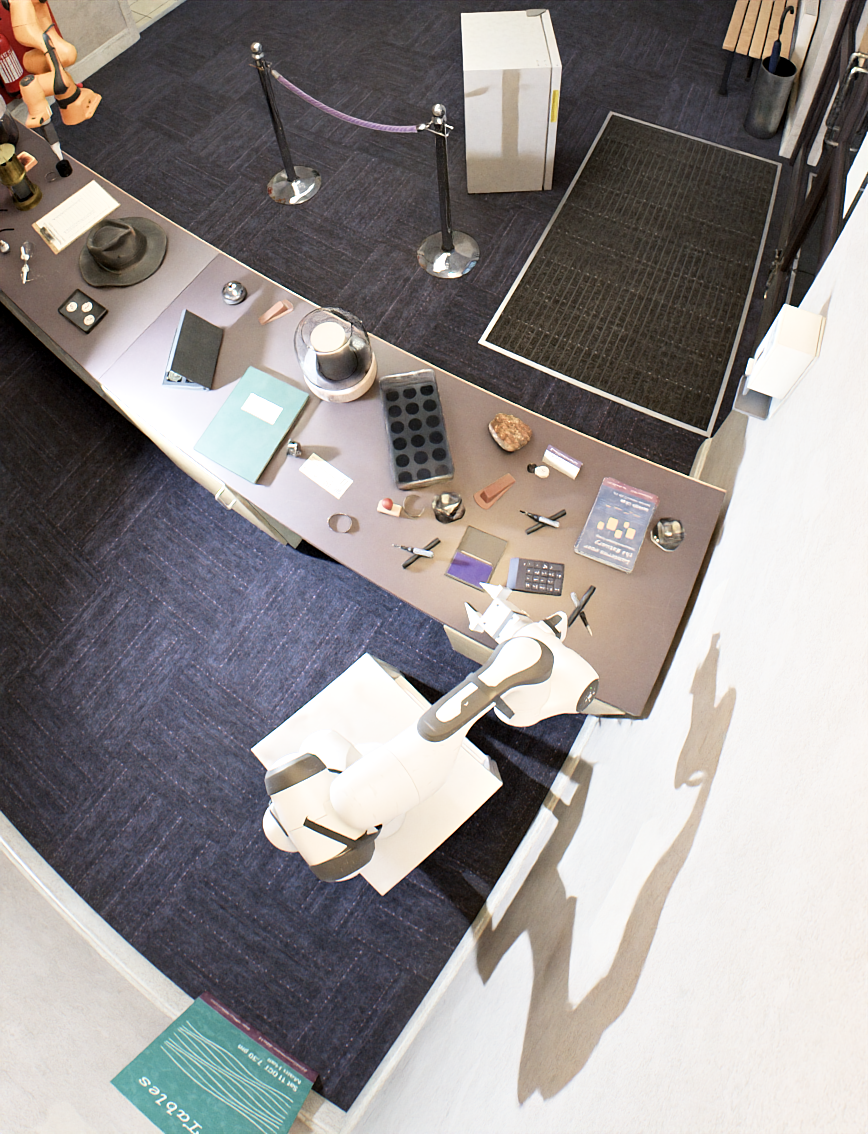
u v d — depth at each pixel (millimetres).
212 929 1024
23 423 2514
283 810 632
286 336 1952
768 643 719
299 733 1141
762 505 1142
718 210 3320
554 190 3544
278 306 2011
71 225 2333
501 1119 281
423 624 1897
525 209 3453
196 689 1690
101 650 1769
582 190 3522
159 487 2320
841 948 200
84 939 880
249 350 1913
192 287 2108
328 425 1711
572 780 1304
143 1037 623
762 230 3183
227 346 1925
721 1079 166
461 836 1301
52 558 2037
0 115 2579
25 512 2180
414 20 4951
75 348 1909
